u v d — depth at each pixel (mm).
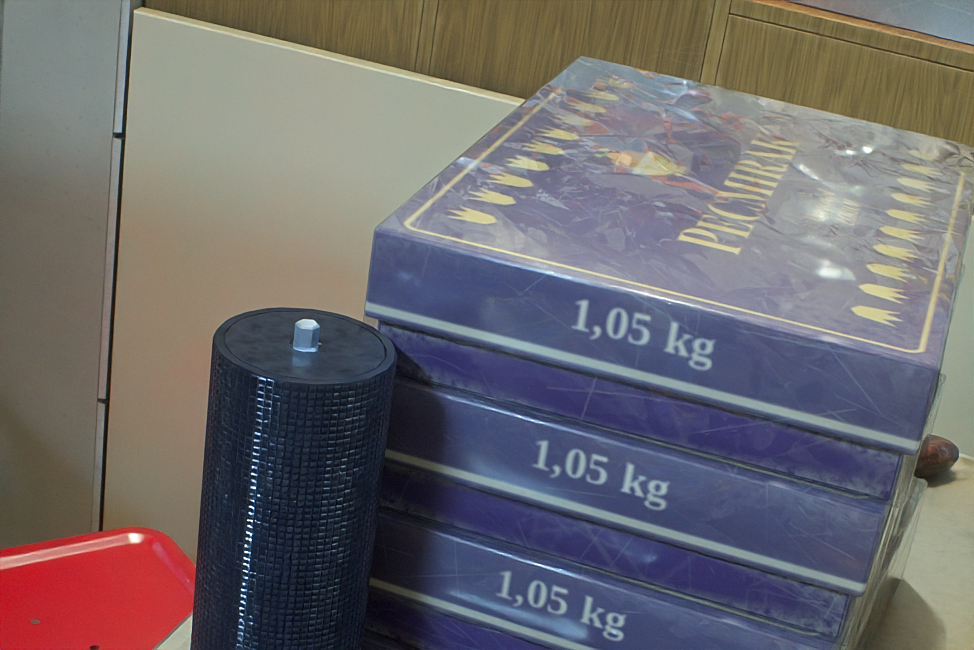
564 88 705
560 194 593
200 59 1533
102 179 1604
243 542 532
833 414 528
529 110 671
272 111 1532
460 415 556
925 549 816
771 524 542
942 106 1393
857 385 523
